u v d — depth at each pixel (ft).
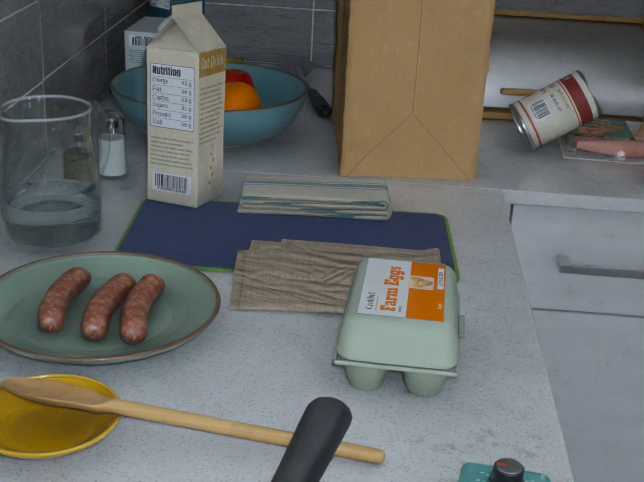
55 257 3.438
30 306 3.224
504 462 2.413
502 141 5.160
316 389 2.908
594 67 5.451
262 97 5.342
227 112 4.578
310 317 3.310
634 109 5.447
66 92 4.804
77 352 2.969
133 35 5.344
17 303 3.218
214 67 4.010
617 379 4.900
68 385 2.683
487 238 3.988
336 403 2.214
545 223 4.623
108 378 2.909
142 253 3.497
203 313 3.166
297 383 2.933
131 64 5.404
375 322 2.814
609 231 4.615
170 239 3.801
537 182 4.617
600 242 4.638
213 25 6.345
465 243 3.932
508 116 5.478
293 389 2.902
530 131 4.889
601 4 6.124
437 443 2.690
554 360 4.886
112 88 4.832
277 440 2.579
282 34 6.335
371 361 2.829
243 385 2.909
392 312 2.858
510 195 4.515
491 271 3.706
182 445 2.627
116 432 2.667
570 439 5.047
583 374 4.903
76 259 3.461
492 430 2.759
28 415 2.678
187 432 2.682
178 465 2.549
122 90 5.052
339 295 3.433
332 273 3.565
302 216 4.072
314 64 6.392
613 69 5.445
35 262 3.395
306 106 5.576
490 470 2.474
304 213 4.065
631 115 5.458
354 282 3.065
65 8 4.697
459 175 4.597
